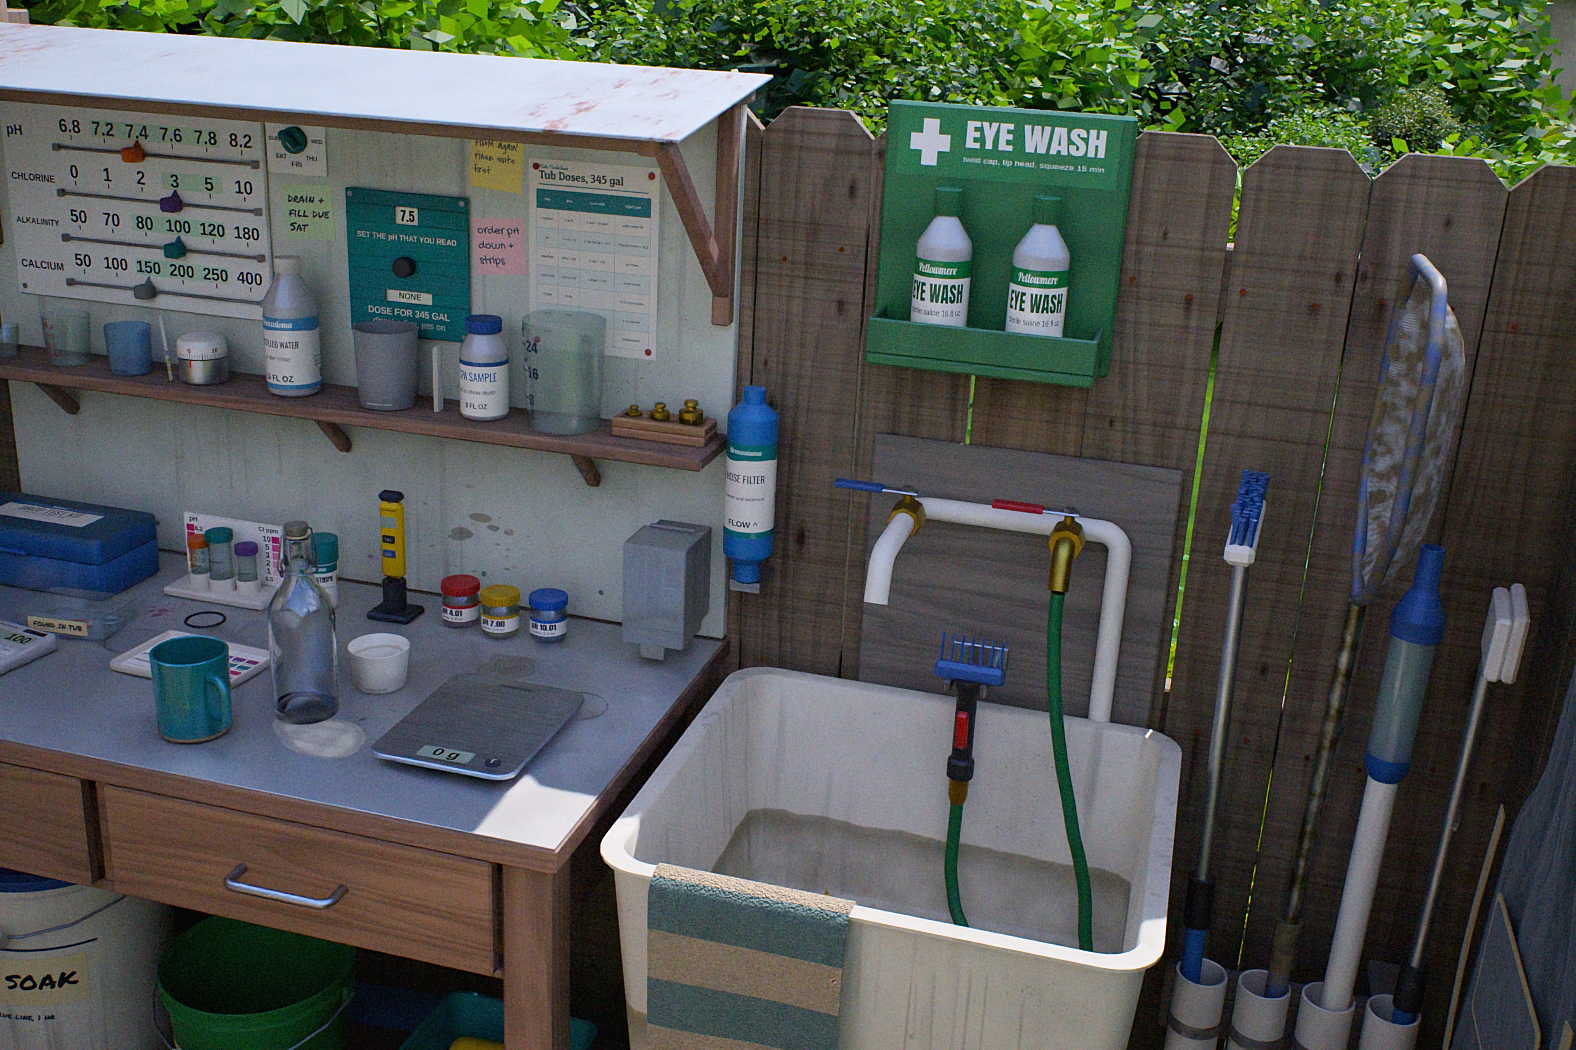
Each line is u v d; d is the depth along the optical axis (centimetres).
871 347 179.2
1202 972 188.9
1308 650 185.9
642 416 191.9
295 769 167.0
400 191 197.3
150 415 218.3
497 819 159.3
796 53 816.1
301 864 164.4
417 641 199.3
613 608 207.5
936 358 177.5
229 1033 191.7
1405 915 192.9
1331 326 174.1
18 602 204.9
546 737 172.7
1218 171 172.2
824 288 188.5
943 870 199.7
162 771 165.5
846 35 763.4
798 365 192.4
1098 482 185.3
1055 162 175.1
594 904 226.3
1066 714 195.5
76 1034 205.6
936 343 176.9
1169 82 1314.2
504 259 196.2
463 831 157.0
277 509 217.3
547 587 209.3
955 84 802.3
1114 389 182.7
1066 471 185.9
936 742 195.7
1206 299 176.7
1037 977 147.5
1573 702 140.4
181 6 1358.9
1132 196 175.5
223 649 173.7
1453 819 171.9
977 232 179.9
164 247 205.6
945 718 194.6
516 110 164.3
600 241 191.9
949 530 192.3
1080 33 1118.8
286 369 199.1
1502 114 1704.2
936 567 194.2
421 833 158.3
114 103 173.0
